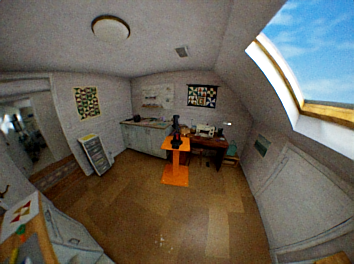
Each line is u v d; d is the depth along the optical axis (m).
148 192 1.253
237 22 0.276
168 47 0.777
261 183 0.948
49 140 1.151
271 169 0.824
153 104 2.100
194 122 2.039
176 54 0.953
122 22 0.319
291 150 0.565
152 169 1.767
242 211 0.858
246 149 1.707
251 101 1.095
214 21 0.347
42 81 0.523
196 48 0.770
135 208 0.968
